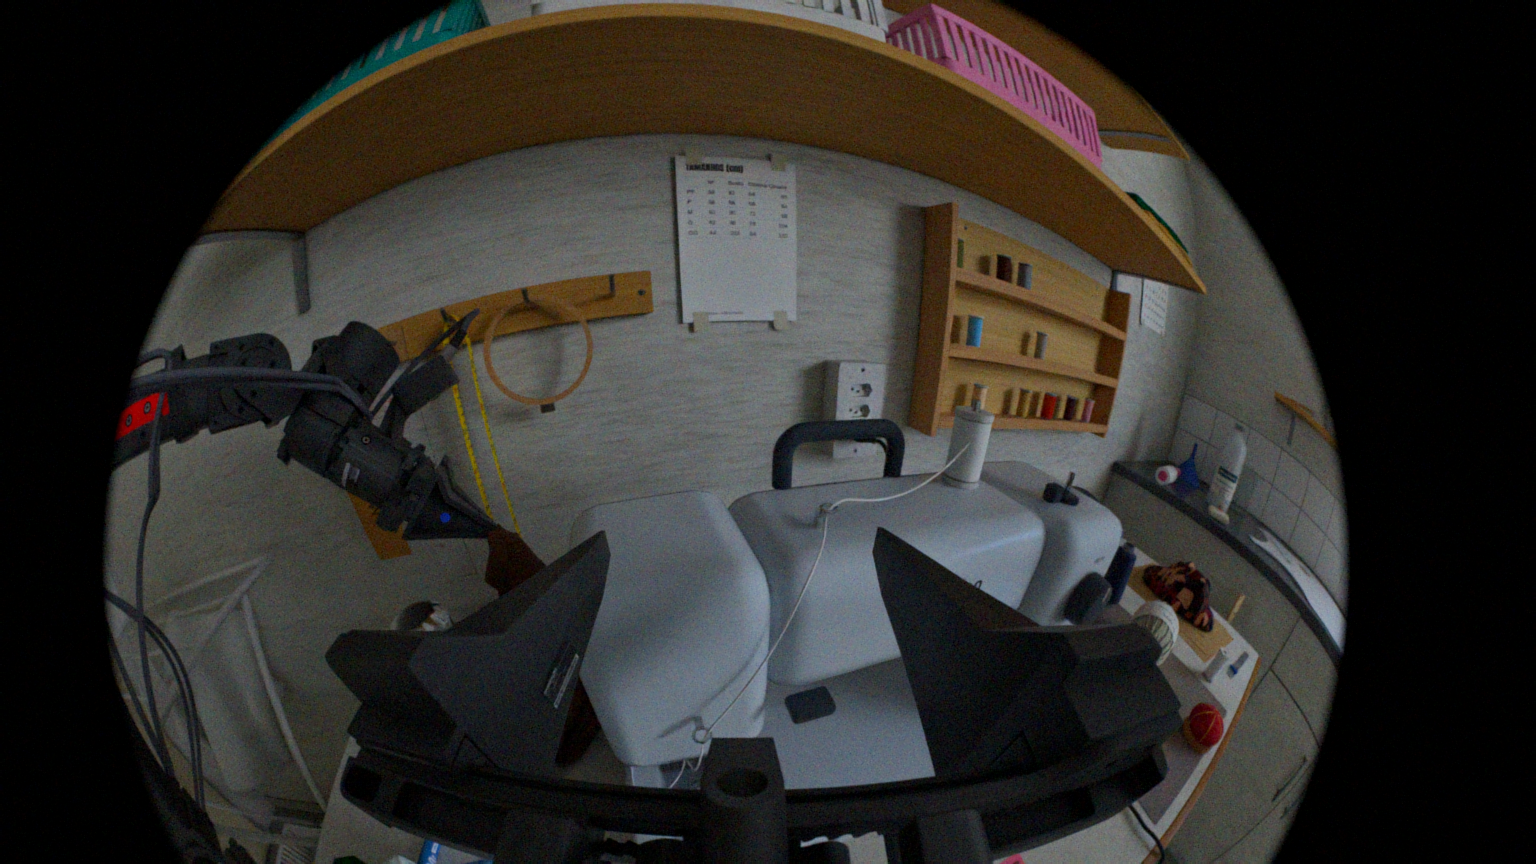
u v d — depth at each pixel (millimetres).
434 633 66
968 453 213
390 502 222
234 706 347
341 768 309
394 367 241
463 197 281
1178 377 708
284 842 255
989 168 287
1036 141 182
